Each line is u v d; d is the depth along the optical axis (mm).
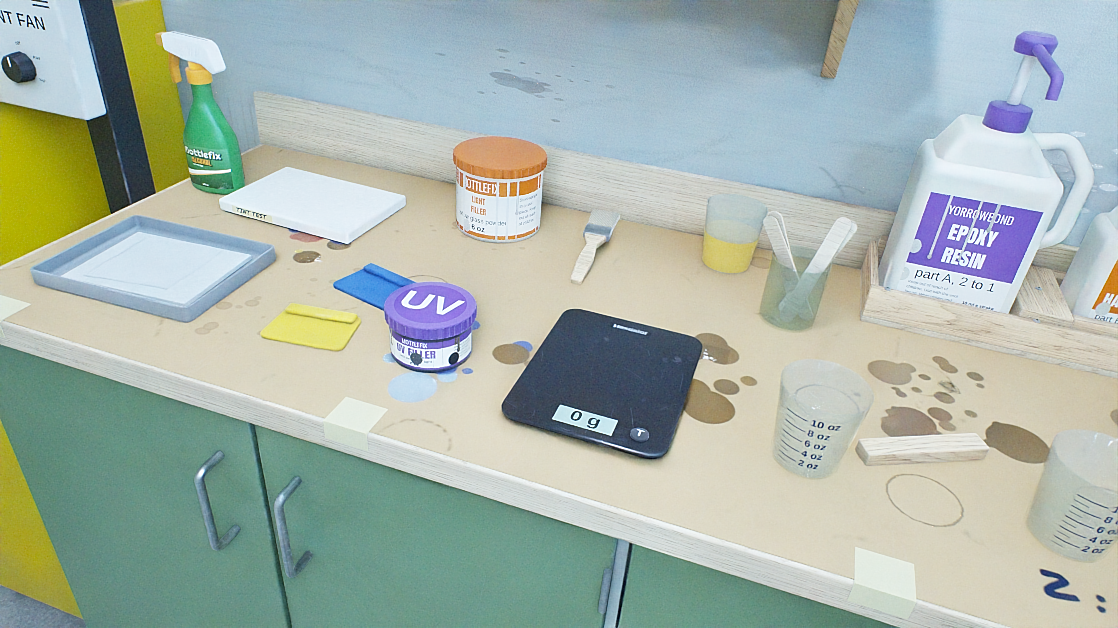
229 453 856
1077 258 942
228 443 847
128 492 969
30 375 911
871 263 1007
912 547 661
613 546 726
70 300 887
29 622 1517
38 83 1010
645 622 764
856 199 1083
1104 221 902
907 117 1009
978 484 734
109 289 873
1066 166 976
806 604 680
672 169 1150
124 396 869
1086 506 625
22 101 1036
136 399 864
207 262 961
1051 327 902
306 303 918
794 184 1101
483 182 1039
